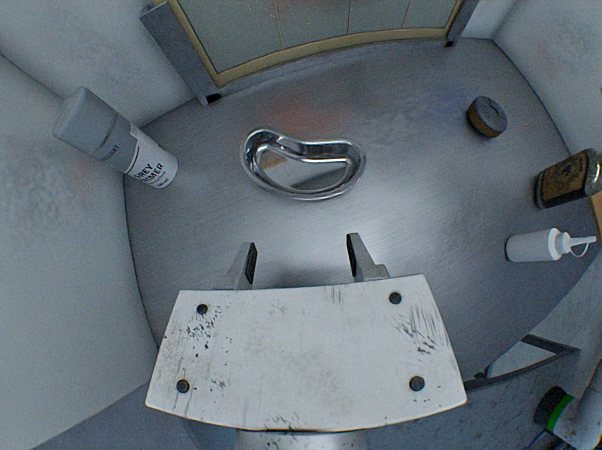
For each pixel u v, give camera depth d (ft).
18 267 0.355
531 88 0.972
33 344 0.317
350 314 0.308
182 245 0.992
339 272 0.910
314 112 1.045
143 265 0.996
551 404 0.842
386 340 0.267
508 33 0.883
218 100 1.118
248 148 0.954
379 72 1.062
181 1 0.522
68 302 0.530
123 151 0.685
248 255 0.518
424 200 0.925
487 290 0.822
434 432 1.138
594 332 2.508
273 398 0.226
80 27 0.399
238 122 1.075
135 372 0.698
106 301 0.727
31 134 0.455
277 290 0.358
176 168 1.042
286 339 0.290
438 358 0.229
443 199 0.917
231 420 0.204
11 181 0.364
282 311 0.327
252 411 0.213
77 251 0.653
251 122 1.067
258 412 0.212
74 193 0.698
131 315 0.844
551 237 0.549
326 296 0.338
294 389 0.234
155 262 0.992
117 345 0.681
